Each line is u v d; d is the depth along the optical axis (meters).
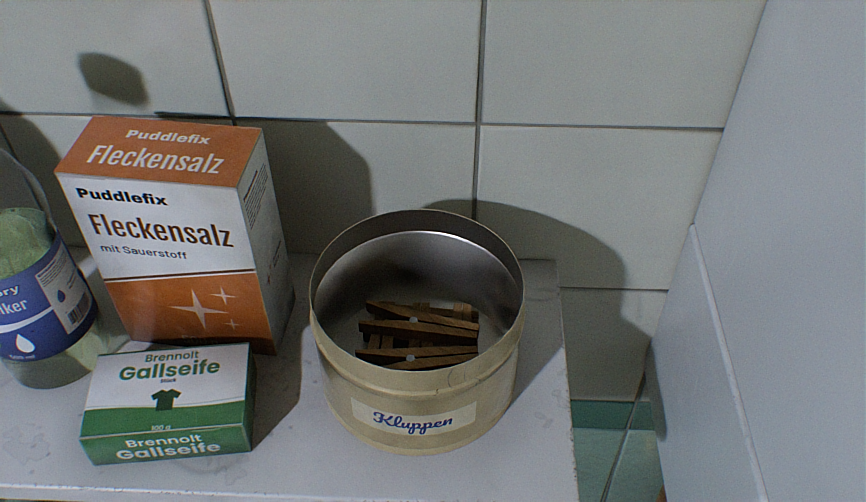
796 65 0.376
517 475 0.457
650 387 0.635
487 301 0.523
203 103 0.487
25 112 0.501
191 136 0.438
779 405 0.384
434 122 0.493
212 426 0.446
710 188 0.498
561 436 0.475
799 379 0.363
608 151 0.501
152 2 0.438
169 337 0.516
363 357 0.481
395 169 0.519
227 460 0.465
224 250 0.445
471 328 0.491
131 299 0.491
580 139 0.495
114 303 0.497
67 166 0.421
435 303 0.541
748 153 0.435
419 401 0.423
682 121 0.481
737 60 0.449
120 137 0.438
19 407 0.490
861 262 0.311
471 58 0.456
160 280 0.473
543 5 0.430
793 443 0.367
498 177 0.520
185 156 0.426
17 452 0.469
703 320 0.505
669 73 0.457
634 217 0.541
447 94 0.475
